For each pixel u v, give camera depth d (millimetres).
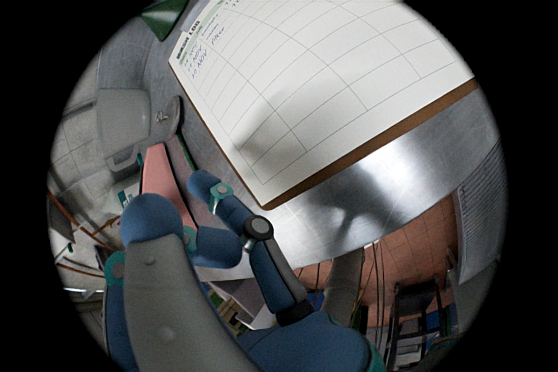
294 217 118
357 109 58
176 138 161
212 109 103
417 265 797
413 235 759
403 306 828
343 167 79
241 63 71
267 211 131
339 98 60
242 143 105
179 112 122
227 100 93
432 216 617
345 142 71
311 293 1583
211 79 88
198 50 75
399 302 841
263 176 109
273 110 82
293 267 152
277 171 101
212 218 194
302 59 56
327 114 68
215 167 141
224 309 2661
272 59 63
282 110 79
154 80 139
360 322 1152
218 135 113
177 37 73
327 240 112
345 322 280
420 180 56
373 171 73
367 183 78
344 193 89
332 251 115
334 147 75
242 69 74
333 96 61
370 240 92
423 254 736
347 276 418
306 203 107
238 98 88
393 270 965
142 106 210
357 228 94
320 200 100
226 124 104
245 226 60
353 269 442
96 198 244
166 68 111
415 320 907
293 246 135
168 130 136
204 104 105
